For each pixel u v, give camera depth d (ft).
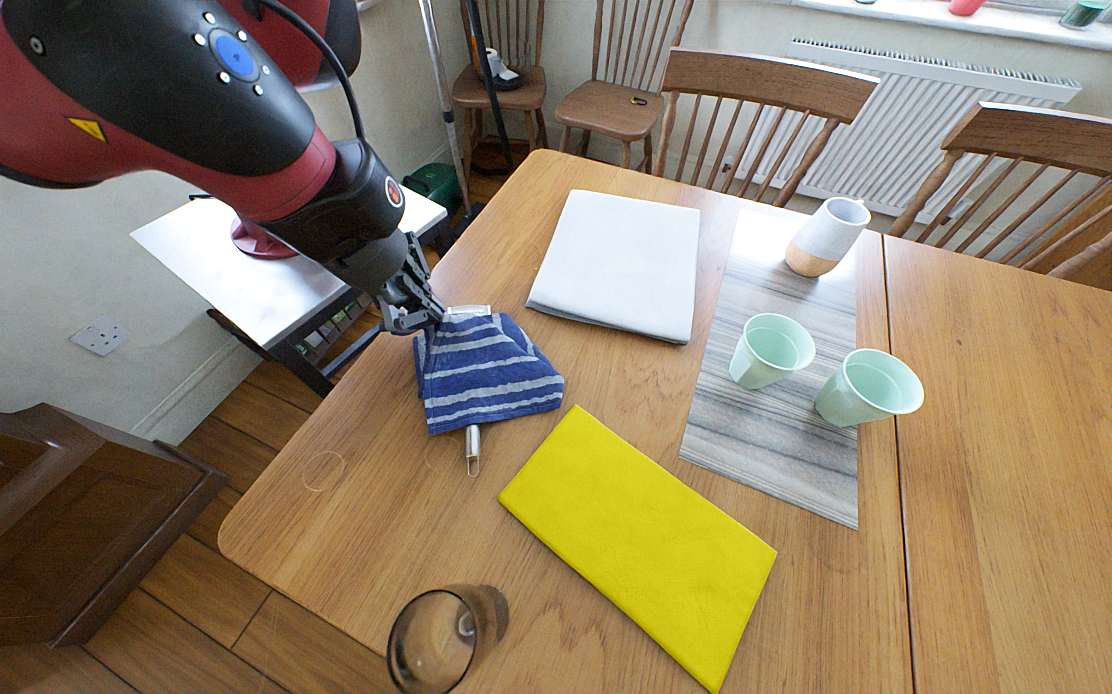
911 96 4.580
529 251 2.316
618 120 5.128
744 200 2.610
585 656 1.263
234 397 4.433
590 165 2.822
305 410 4.357
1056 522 1.503
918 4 4.397
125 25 0.565
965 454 1.650
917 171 5.119
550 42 5.974
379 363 1.873
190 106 0.642
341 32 1.474
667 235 2.324
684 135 6.234
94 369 3.290
